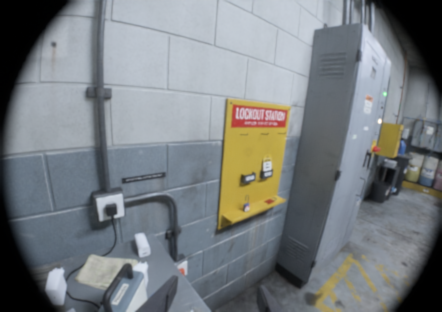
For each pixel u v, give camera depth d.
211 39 0.779
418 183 4.091
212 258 1.138
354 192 1.603
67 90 0.528
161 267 0.617
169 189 0.845
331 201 1.268
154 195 0.764
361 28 0.983
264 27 0.937
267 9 0.918
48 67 0.478
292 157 1.409
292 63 1.144
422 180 4.020
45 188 0.550
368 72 1.160
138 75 0.647
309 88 1.295
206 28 0.752
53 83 0.501
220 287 1.271
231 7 0.793
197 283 1.114
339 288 1.524
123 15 0.562
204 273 1.129
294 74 1.183
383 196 3.220
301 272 1.500
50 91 0.500
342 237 1.770
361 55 1.019
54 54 0.477
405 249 1.999
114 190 0.667
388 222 2.620
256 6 0.872
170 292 0.138
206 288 1.180
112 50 0.575
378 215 2.824
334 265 1.797
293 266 1.557
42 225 0.561
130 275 0.384
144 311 0.109
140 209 0.778
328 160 1.256
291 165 1.429
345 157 1.217
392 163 3.312
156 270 0.603
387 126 2.985
